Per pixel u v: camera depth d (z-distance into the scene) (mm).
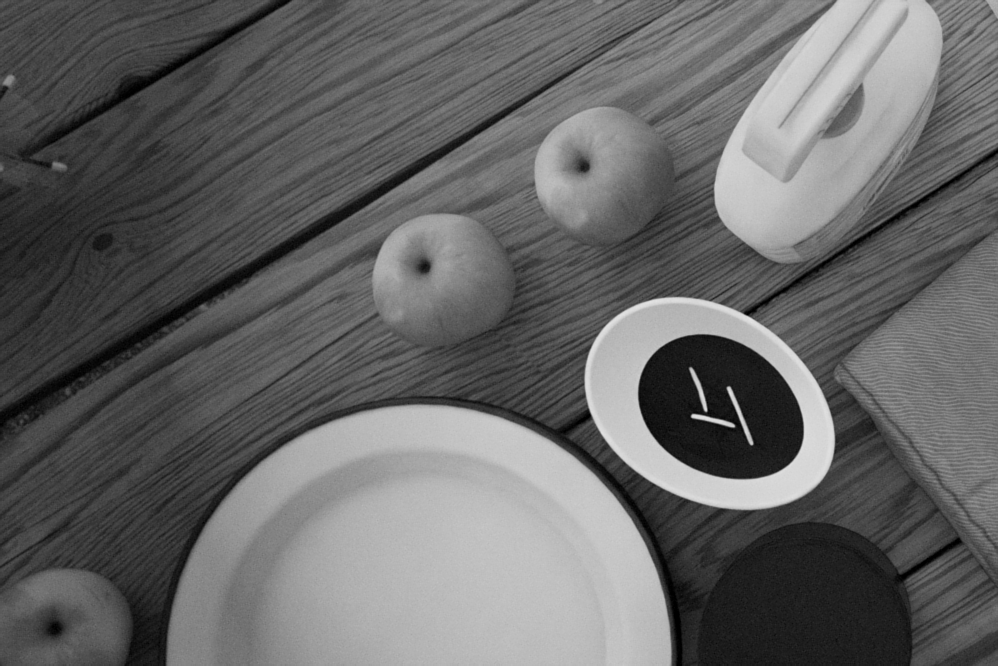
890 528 996
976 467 985
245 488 966
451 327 943
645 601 961
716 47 1009
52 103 1312
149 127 1311
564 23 1310
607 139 941
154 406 1004
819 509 997
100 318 1304
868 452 998
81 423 1004
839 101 741
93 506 1002
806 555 898
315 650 978
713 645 897
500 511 980
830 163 815
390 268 946
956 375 986
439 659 976
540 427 963
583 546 972
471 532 979
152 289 1305
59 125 1312
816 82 738
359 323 1005
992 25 1008
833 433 953
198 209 1307
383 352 1004
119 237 1307
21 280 1307
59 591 944
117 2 1315
